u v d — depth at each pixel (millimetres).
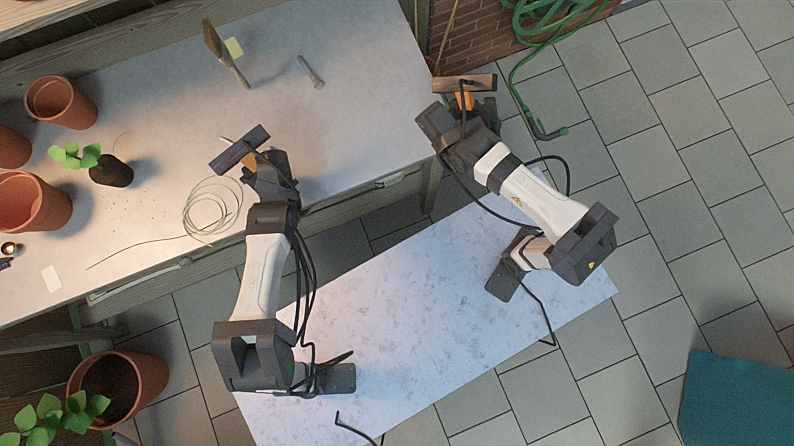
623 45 2012
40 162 1000
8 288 949
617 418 1725
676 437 1711
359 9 1066
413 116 1017
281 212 708
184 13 985
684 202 1879
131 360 1527
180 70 1039
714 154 1917
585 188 1894
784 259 1834
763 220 1863
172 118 1018
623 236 1853
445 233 1054
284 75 1036
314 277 842
